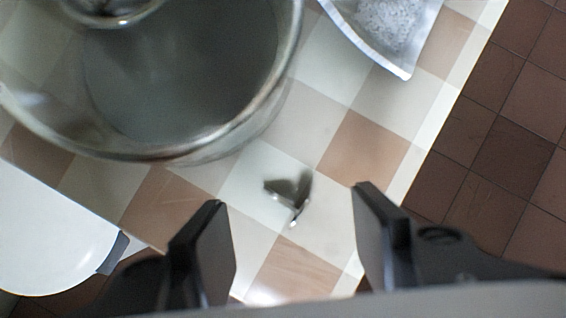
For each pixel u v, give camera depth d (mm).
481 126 909
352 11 143
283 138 146
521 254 878
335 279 141
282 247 142
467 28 150
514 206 889
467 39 150
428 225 72
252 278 141
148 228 144
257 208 144
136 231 144
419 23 146
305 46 150
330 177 144
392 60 137
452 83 148
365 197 94
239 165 145
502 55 926
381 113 147
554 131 906
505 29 933
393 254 73
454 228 68
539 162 899
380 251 78
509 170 898
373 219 81
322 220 143
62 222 465
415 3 147
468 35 150
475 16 151
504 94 917
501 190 893
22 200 465
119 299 58
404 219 72
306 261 141
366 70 149
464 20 150
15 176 470
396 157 145
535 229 883
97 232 475
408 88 148
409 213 890
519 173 897
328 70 149
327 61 149
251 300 141
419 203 892
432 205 891
